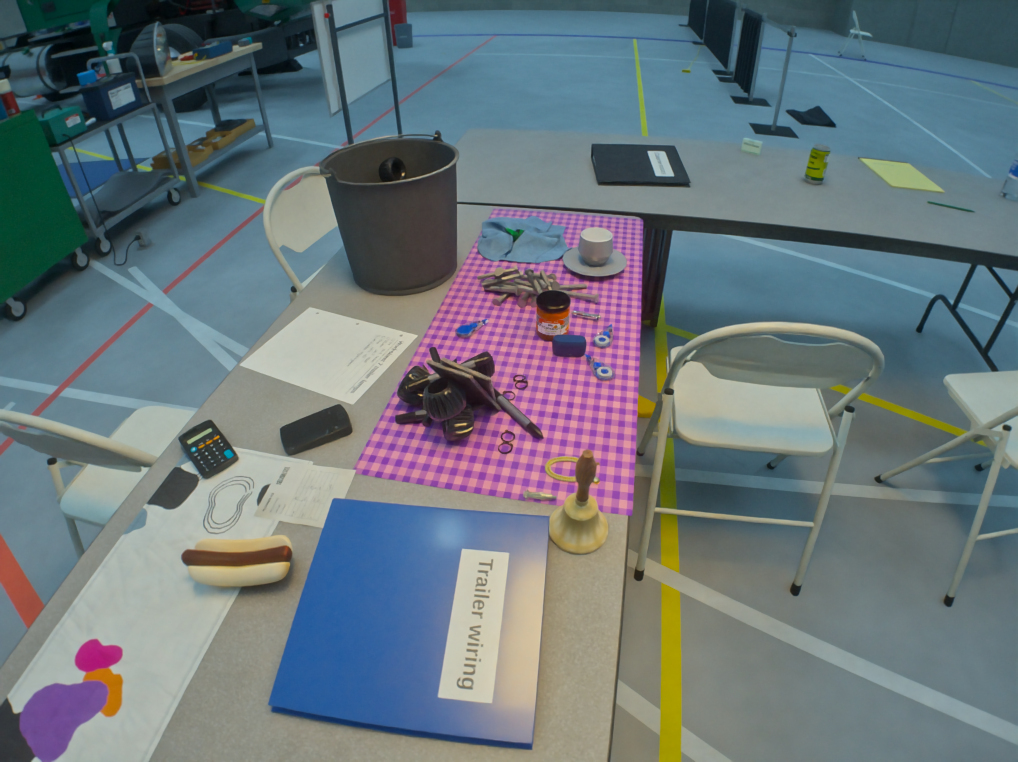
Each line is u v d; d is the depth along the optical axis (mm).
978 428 1233
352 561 667
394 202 1061
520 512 769
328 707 550
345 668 579
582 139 2060
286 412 933
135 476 1199
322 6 2499
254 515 765
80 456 905
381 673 575
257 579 652
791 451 1226
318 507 778
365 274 1194
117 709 544
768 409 1335
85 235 2884
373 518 708
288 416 925
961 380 1396
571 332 1093
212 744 525
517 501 784
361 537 690
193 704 558
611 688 579
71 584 667
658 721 1174
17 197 2409
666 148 1833
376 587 644
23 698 540
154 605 651
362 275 1204
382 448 865
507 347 1059
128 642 609
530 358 1032
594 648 616
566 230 1444
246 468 834
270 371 1019
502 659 583
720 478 1723
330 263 1338
